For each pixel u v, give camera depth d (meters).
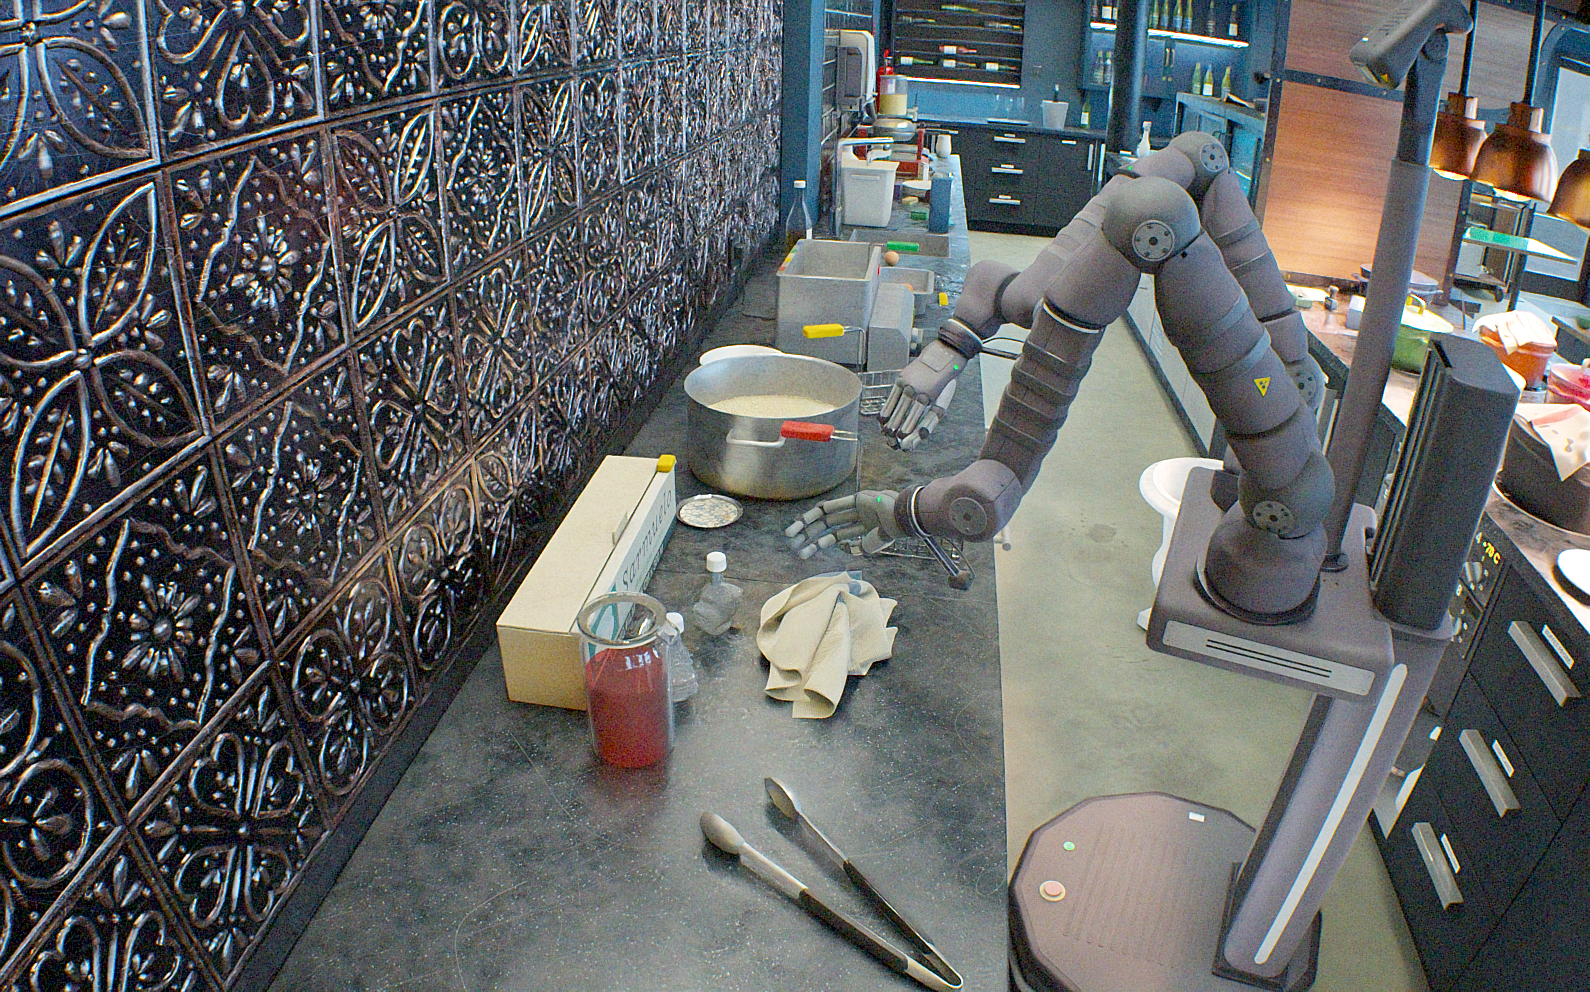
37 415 0.481
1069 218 7.453
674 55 1.791
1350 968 1.662
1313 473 0.972
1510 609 1.472
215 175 0.622
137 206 0.548
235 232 0.656
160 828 0.605
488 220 1.104
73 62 0.461
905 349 2.081
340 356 0.826
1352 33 2.637
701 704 1.122
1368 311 1.057
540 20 1.159
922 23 7.243
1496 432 0.946
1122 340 5.252
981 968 0.794
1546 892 1.209
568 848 0.914
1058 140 7.183
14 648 0.470
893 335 2.071
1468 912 1.429
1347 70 2.696
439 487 1.051
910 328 2.160
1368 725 1.148
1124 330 5.423
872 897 0.856
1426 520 1.029
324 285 0.789
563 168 1.311
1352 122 2.770
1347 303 2.866
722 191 2.343
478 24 0.995
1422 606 1.068
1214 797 2.147
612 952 0.804
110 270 0.533
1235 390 0.937
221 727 0.683
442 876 0.868
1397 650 1.091
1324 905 1.821
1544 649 1.338
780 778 1.015
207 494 0.660
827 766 1.033
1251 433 0.958
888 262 2.950
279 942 0.750
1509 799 1.359
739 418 1.512
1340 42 2.660
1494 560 1.538
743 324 2.402
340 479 0.850
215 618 0.677
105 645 0.556
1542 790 1.288
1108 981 1.435
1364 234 2.930
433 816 0.939
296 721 0.791
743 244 2.502
